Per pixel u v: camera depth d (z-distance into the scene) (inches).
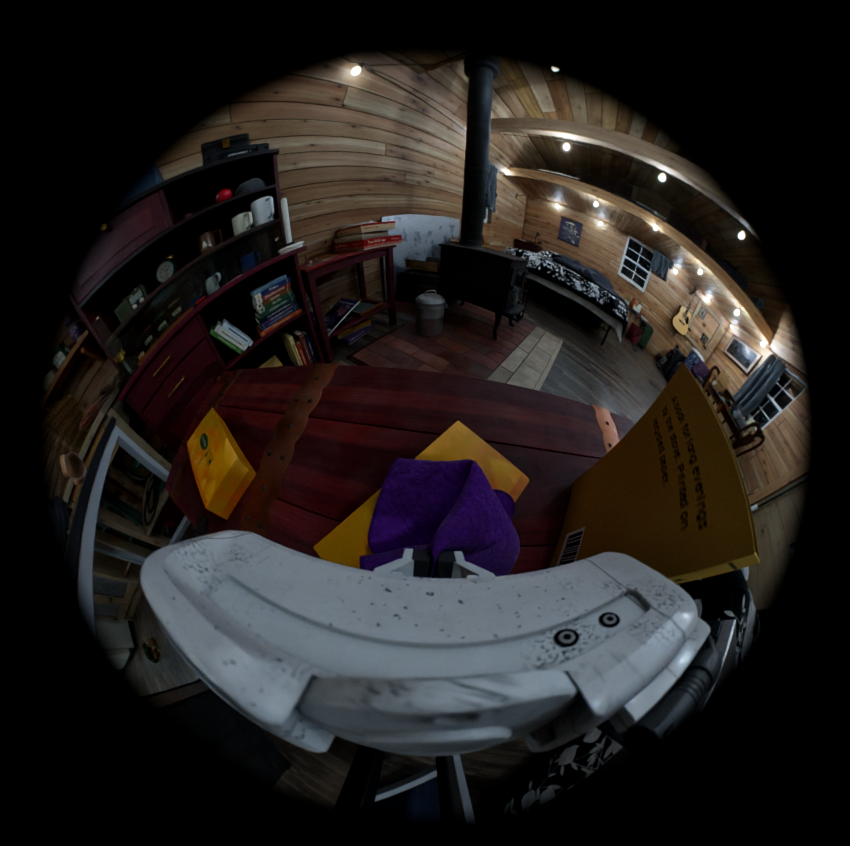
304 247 20.58
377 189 26.52
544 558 7.66
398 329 53.28
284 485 9.36
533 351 50.55
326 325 42.49
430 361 45.45
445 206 44.98
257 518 8.12
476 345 49.77
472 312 61.31
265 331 27.30
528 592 2.12
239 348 24.09
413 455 10.55
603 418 12.27
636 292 61.04
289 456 10.23
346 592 2.06
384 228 30.73
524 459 10.49
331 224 29.07
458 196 42.87
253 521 7.98
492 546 5.38
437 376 13.59
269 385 13.49
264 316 25.08
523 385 42.51
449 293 49.91
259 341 27.00
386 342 49.65
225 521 7.63
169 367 11.80
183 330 11.58
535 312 69.30
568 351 54.25
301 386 13.16
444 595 2.26
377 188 26.18
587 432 11.55
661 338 63.98
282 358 44.35
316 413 11.89
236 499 8.29
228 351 26.84
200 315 13.27
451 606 2.00
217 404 12.64
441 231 53.72
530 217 75.68
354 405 12.21
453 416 11.87
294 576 2.04
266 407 12.24
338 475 9.86
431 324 48.23
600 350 59.77
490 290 42.09
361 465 10.19
